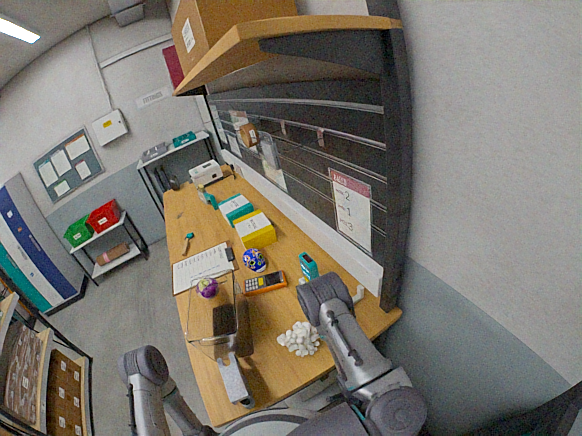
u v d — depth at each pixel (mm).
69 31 1328
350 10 358
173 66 1258
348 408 240
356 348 305
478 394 417
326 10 407
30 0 441
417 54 303
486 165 288
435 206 430
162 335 1788
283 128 797
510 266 293
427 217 463
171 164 2766
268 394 554
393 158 409
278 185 1127
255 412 292
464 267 406
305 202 929
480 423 404
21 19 534
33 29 790
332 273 423
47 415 657
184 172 2891
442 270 473
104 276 2671
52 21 928
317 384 949
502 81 198
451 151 343
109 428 1012
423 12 241
